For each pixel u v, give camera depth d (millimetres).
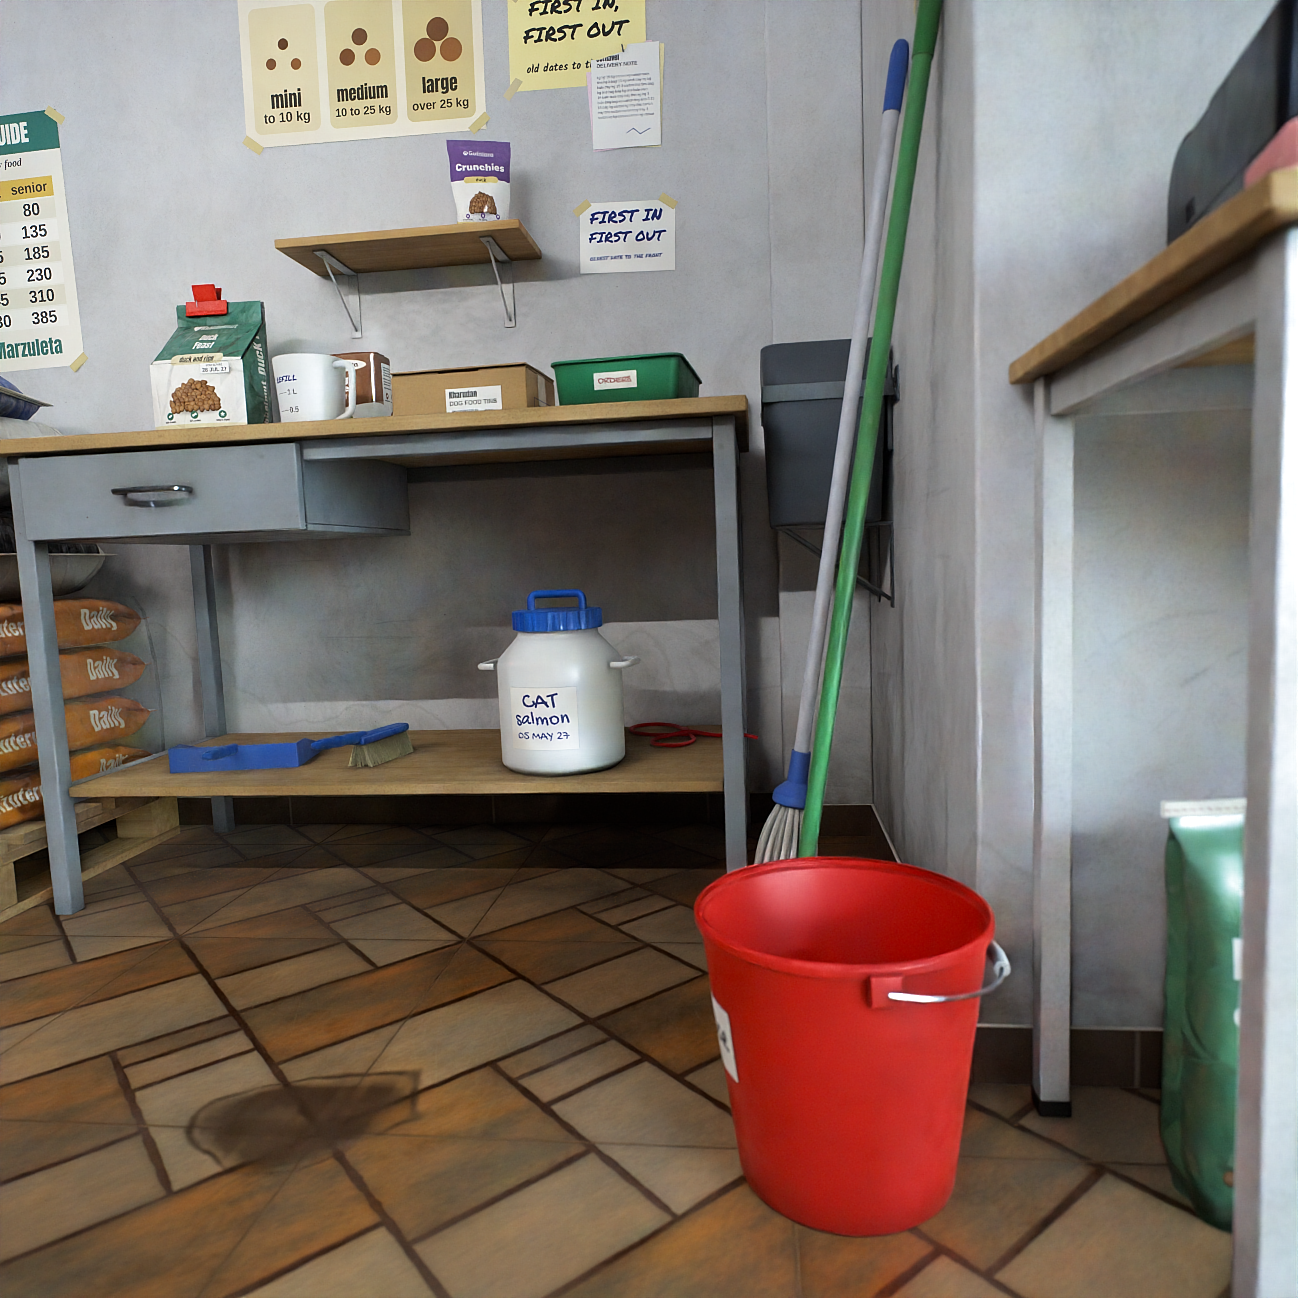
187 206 2126
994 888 1034
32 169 2159
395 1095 1076
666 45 1967
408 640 2171
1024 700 1010
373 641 2181
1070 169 950
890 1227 821
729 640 1501
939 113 1124
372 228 2081
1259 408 525
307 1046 1195
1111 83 937
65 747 1691
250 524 1561
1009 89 949
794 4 1832
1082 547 986
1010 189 958
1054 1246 806
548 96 2006
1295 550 509
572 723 1611
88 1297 791
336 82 2055
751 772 2107
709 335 2018
